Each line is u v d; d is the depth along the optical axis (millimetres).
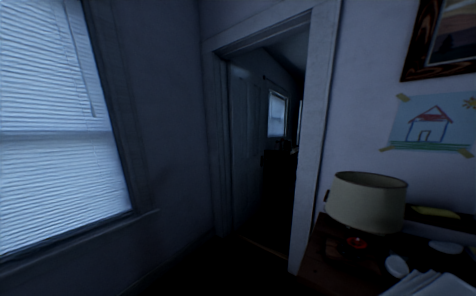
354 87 667
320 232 684
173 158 1031
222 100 1155
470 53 484
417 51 535
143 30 785
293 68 2309
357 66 646
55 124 607
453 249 553
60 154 631
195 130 1144
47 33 559
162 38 864
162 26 855
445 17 493
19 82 525
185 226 1203
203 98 1161
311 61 721
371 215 401
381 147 665
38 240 617
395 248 534
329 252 537
